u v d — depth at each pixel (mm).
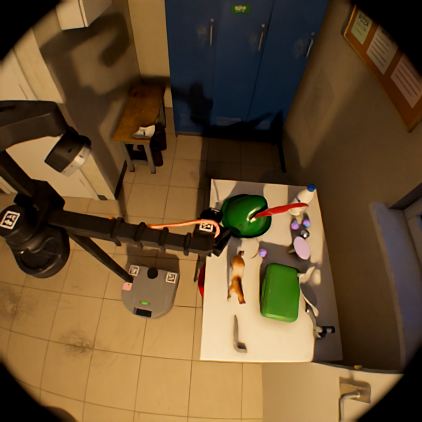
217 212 716
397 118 779
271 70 1617
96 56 1305
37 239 503
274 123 2047
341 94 1188
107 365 1324
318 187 1433
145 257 1684
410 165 719
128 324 1455
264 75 1658
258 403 1263
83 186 1742
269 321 837
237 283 773
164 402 1246
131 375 1308
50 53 889
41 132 394
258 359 772
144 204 1905
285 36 1391
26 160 1477
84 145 466
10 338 1330
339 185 1192
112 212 1852
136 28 1799
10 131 368
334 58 1250
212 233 545
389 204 820
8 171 434
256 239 999
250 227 977
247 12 1282
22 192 498
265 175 1534
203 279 1177
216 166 2144
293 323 836
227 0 1229
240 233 1005
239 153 2240
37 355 1305
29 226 482
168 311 1462
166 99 2450
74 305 1486
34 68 885
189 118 2063
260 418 1221
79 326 1424
